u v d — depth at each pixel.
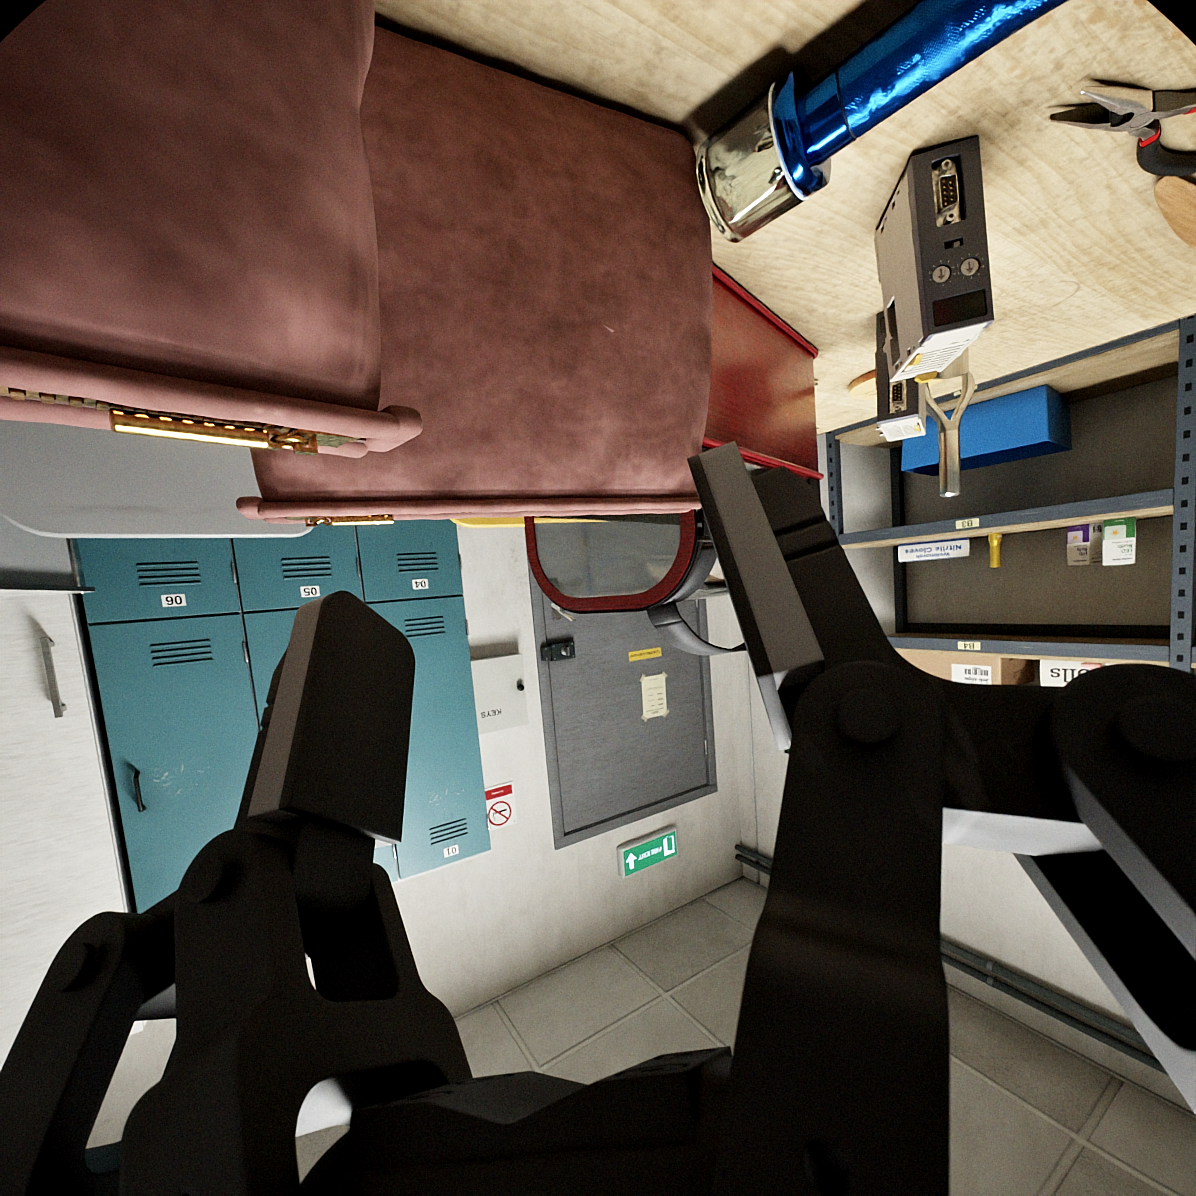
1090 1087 1.799
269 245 0.096
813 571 0.063
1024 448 1.749
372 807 0.082
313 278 0.102
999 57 0.238
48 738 1.259
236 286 0.094
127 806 1.325
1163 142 0.296
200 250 0.090
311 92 0.097
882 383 0.464
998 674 1.650
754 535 0.064
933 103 0.258
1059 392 1.578
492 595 2.325
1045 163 0.305
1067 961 1.915
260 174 0.094
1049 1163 1.587
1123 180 0.325
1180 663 1.270
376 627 0.097
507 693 2.289
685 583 0.382
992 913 2.097
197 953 0.061
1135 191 0.336
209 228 0.090
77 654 1.279
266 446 0.113
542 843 2.499
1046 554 1.822
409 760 1.678
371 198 0.112
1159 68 0.246
